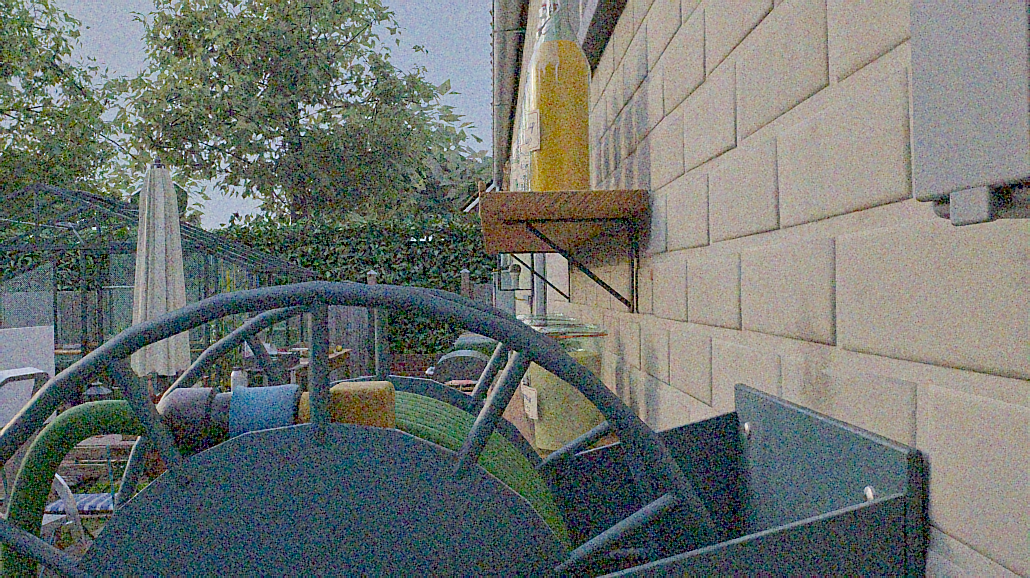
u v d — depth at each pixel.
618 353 1.437
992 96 0.243
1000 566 0.353
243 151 26.706
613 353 1.507
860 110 0.475
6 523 0.429
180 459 0.429
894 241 0.437
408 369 13.421
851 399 0.495
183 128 26.638
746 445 0.675
